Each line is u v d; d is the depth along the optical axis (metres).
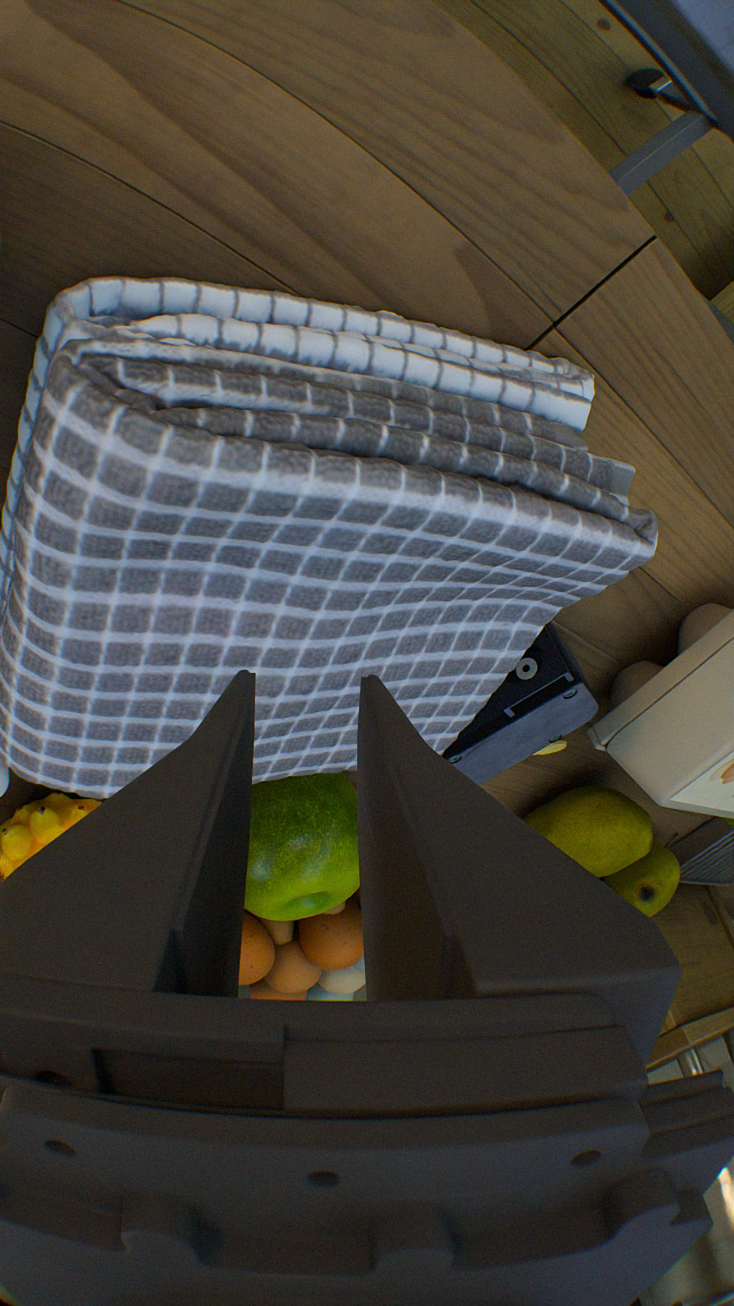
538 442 0.220
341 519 0.188
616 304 0.253
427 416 0.202
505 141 0.198
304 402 0.187
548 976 0.068
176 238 0.195
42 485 0.168
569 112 1.024
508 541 0.209
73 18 0.128
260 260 0.208
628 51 0.932
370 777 0.122
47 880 0.076
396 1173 0.050
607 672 0.435
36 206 0.173
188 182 0.183
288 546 0.195
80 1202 0.051
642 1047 0.072
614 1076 0.058
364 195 0.202
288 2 0.147
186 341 0.185
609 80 0.981
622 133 1.069
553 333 0.256
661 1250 0.053
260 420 0.174
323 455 0.177
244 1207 0.051
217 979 0.096
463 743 0.377
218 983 0.097
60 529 0.173
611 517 0.223
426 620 0.246
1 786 0.280
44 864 0.078
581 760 0.509
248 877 0.361
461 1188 0.052
